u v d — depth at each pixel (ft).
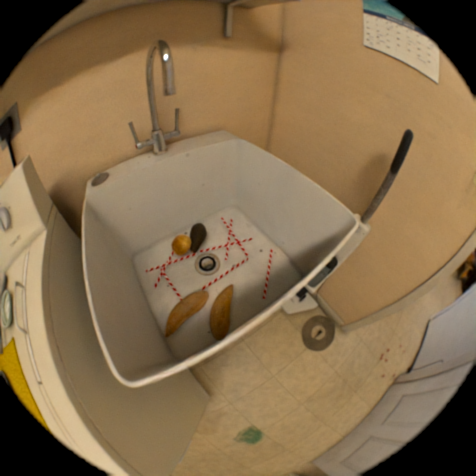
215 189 2.196
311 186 1.389
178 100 1.465
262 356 2.720
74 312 0.710
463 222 0.482
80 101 0.770
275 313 3.294
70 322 0.604
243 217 2.461
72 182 1.251
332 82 1.267
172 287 1.754
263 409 1.948
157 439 0.358
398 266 1.552
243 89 1.760
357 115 1.296
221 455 1.023
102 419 0.214
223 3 0.549
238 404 2.041
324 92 1.448
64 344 0.423
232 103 1.853
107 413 0.290
